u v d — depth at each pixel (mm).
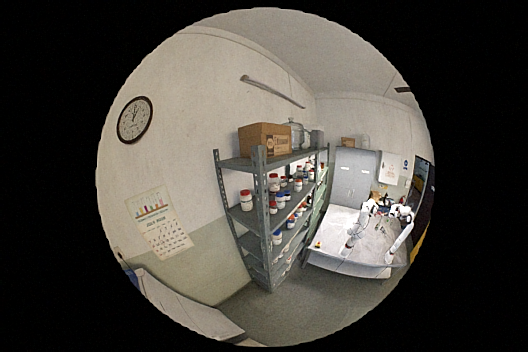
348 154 1691
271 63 824
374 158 1325
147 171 330
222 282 779
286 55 809
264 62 747
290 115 1277
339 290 739
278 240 786
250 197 741
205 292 585
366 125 1513
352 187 1779
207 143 595
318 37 305
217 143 648
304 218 1102
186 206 539
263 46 627
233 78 587
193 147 531
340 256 911
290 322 423
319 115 2200
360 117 1547
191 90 407
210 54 352
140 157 283
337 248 1047
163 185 416
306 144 1203
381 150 1373
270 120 1000
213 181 672
